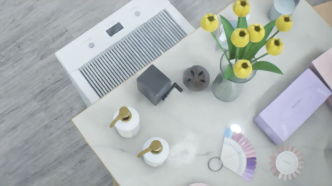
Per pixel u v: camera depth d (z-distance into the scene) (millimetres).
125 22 1418
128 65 1379
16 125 1940
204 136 1079
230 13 1230
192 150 1065
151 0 1446
